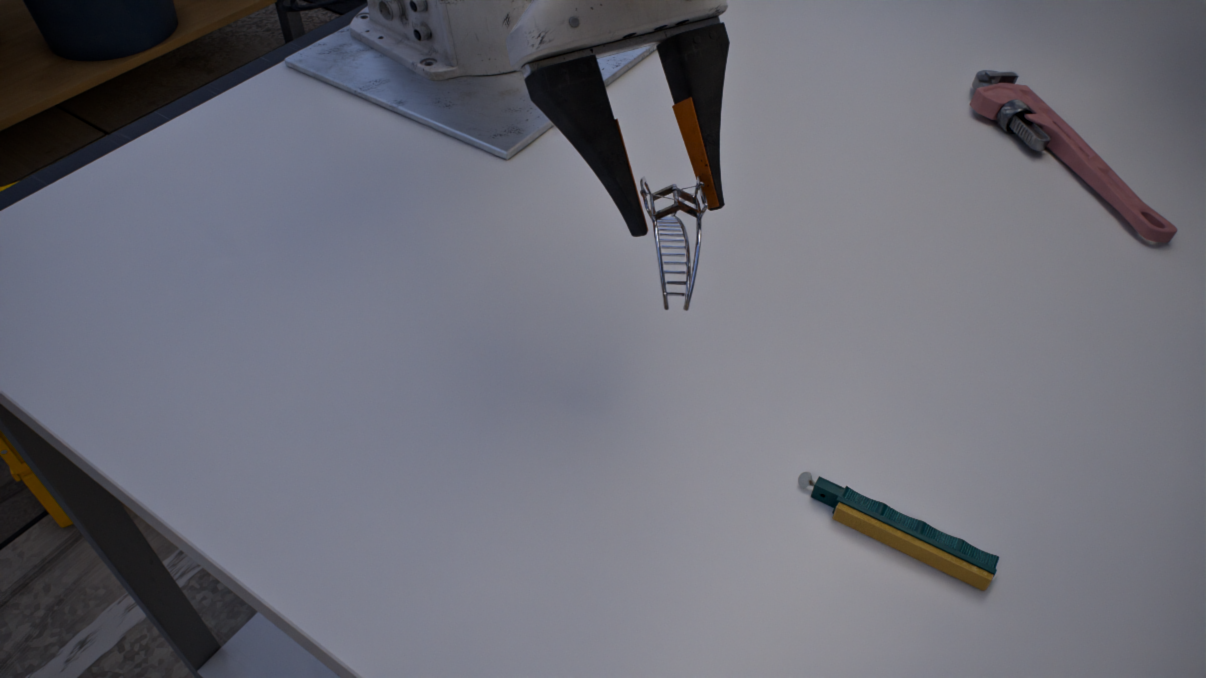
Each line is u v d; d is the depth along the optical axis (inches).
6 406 24.75
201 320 25.84
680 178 31.07
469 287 26.99
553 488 21.92
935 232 29.18
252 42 110.98
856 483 22.15
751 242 28.67
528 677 18.59
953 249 28.58
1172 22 40.22
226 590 58.70
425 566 20.37
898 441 23.09
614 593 19.96
